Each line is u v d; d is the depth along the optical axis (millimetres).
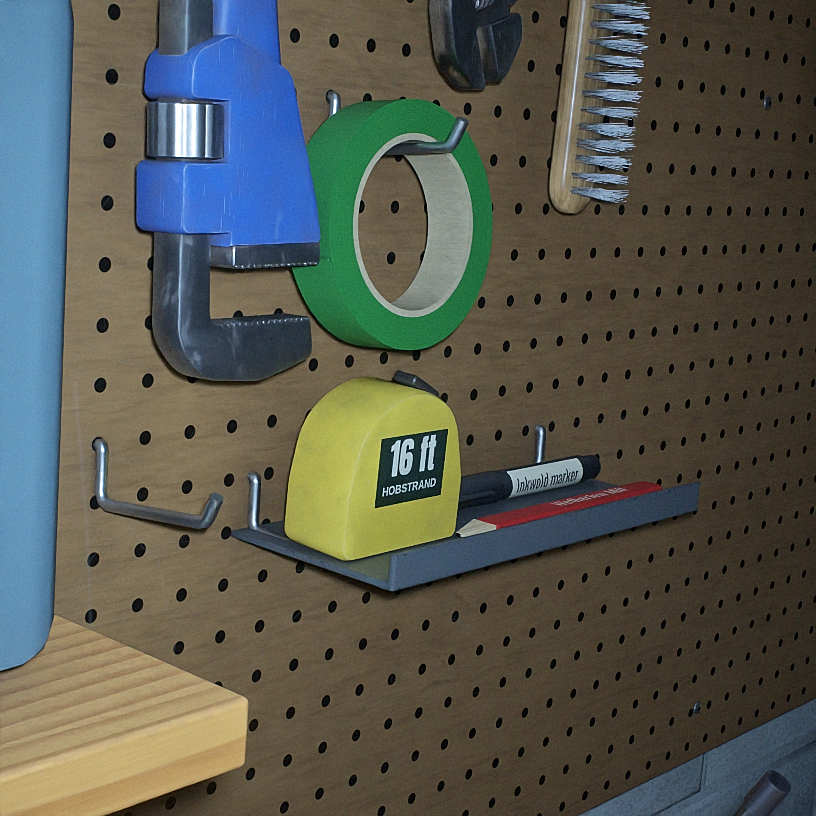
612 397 945
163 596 695
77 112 614
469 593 870
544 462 839
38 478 367
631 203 923
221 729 383
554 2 832
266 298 710
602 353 928
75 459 644
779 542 1153
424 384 711
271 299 712
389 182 759
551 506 779
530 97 831
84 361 638
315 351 741
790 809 1303
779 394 1111
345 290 660
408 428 689
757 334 1070
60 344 370
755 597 1139
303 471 687
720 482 1068
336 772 809
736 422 1070
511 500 817
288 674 767
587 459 864
